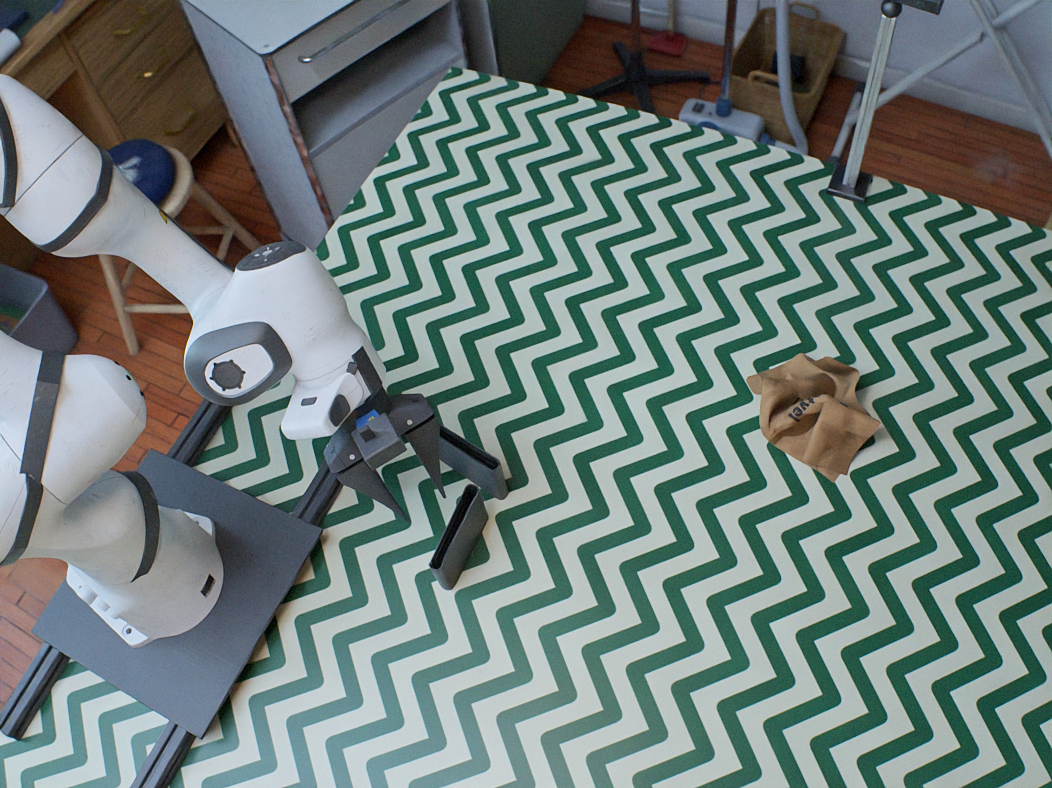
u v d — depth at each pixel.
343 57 1.703
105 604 1.047
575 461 1.202
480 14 1.950
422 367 1.302
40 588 2.027
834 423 1.129
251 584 1.118
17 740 1.067
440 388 1.281
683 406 1.228
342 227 1.456
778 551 1.110
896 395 1.203
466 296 1.359
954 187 2.369
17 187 0.776
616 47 2.734
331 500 1.197
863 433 1.130
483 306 1.346
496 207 1.444
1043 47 2.238
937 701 0.994
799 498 1.143
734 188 1.417
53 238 0.812
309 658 1.099
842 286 1.302
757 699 1.021
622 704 1.036
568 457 1.206
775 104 2.366
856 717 0.997
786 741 0.993
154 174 1.979
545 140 1.511
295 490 1.221
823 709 1.006
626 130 1.505
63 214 0.799
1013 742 0.958
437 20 1.901
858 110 2.436
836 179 1.393
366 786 1.014
